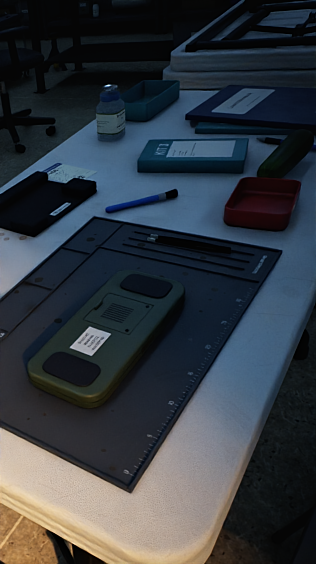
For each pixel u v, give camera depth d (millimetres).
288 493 1215
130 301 651
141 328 607
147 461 486
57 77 4592
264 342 589
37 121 3379
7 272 799
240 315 624
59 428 539
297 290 650
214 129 1083
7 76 3130
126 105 1221
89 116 3605
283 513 1180
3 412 570
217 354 581
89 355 586
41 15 6186
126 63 4566
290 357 596
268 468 1274
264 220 758
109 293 672
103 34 5718
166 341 614
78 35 4496
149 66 4360
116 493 472
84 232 851
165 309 627
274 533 1125
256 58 1359
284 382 1476
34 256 823
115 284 685
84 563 600
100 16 5670
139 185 958
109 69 4504
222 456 483
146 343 596
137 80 4095
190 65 1459
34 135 3489
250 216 765
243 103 1134
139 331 604
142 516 450
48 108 3914
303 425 1354
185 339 611
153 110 1221
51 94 4199
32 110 3943
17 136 3203
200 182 926
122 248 792
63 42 5747
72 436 528
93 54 4105
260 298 650
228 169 930
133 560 434
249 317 626
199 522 437
